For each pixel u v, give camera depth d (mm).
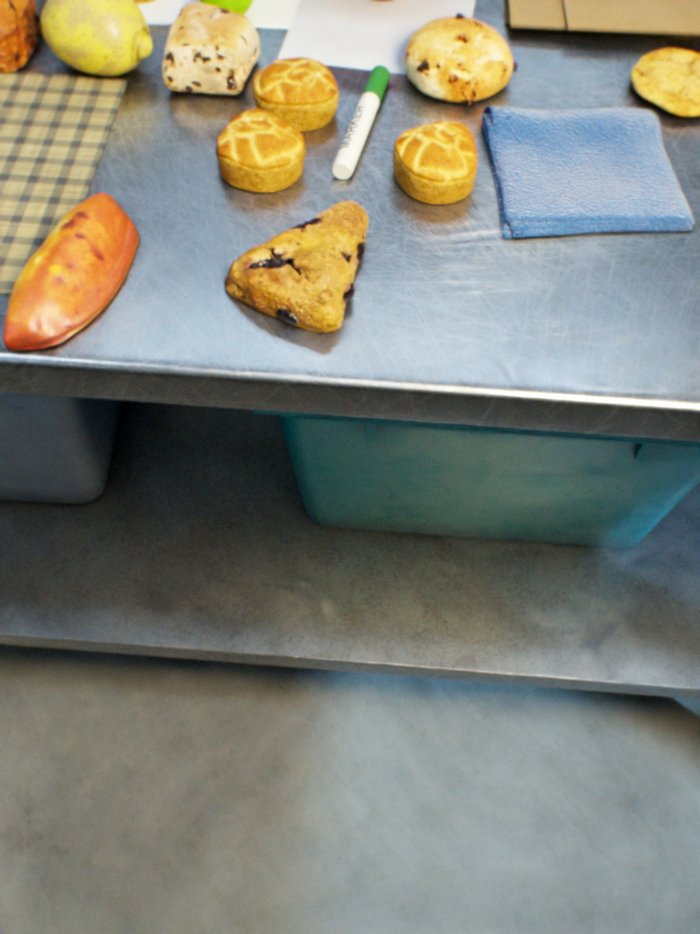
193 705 1367
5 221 706
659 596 1205
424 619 1180
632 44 859
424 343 647
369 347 644
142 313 658
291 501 1276
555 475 1069
